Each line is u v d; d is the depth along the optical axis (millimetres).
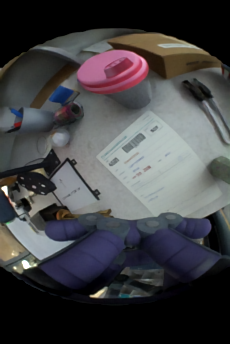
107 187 232
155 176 186
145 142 177
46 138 279
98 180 236
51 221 60
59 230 54
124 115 180
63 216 257
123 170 206
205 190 150
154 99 151
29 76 157
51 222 59
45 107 258
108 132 200
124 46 70
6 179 214
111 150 204
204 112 122
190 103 128
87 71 69
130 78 68
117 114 184
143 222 64
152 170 185
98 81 70
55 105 239
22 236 720
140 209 214
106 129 200
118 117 185
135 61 51
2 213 99
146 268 1031
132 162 195
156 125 162
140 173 195
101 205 253
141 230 54
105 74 60
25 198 420
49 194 344
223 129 114
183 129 148
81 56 161
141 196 206
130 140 185
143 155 184
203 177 150
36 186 261
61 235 53
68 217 247
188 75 103
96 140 214
